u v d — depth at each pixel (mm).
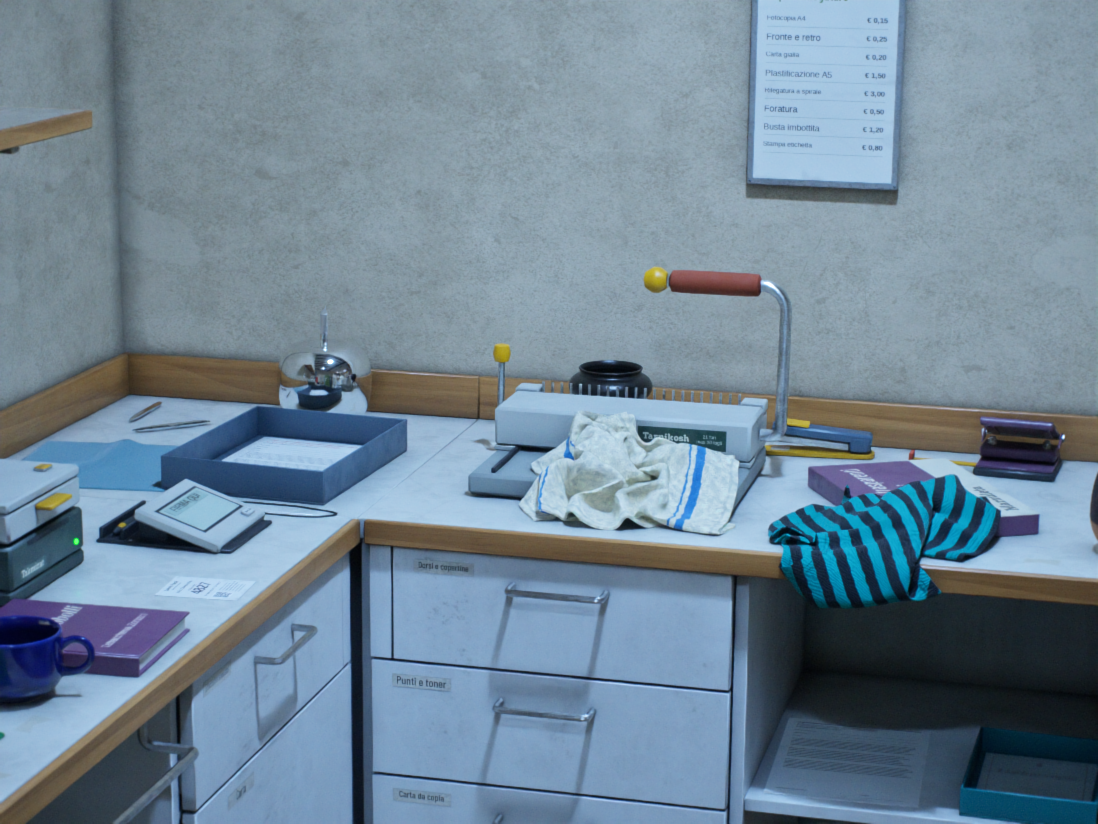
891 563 3049
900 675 3711
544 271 3748
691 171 3653
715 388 3721
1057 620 3629
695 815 3217
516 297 3769
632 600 3170
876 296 3625
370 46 3736
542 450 3478
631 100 3652
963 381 3621
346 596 3235
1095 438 3573
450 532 3204
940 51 3519
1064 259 3542
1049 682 3653
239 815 2890
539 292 3757
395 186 3778
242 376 3899
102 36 3802
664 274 3438
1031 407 3604
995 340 3595
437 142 3744
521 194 3729
